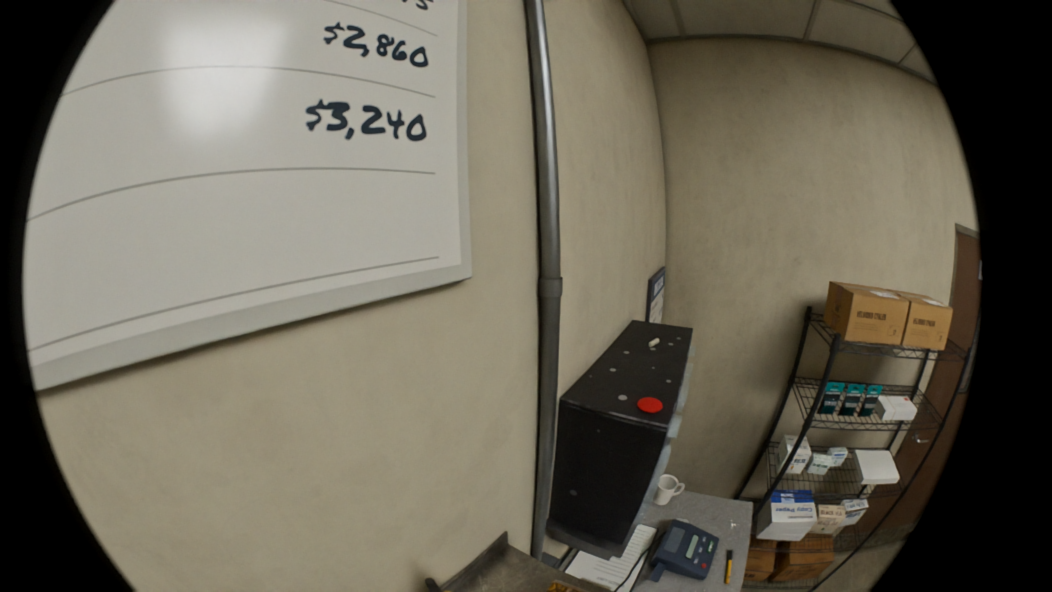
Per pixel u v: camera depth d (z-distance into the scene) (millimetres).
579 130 375
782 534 534
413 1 136
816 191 646
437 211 186
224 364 99
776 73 612
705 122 895
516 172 270
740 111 783
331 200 130
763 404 890
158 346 62
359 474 162
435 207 184
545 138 276
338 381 153
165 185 60
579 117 374
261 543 92
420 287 182
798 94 578
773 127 708
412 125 160
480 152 230
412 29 142
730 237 938
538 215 306
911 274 322
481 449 268
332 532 138
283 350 126
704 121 897
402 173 161
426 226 180
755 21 511
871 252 493
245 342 109
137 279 53
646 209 751
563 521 430
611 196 493
